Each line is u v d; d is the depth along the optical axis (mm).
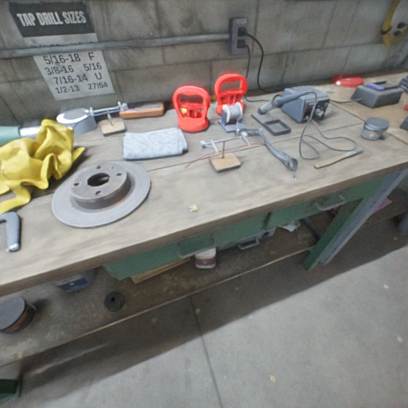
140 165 617
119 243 435
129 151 616
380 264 1323
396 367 972
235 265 1096
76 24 688
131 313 942
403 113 845
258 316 1124
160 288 1017
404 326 1087
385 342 1039
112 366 983
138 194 521
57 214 478
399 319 1109
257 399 902
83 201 474
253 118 822
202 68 917
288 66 1052
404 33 1060
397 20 1091
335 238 1022
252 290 1218
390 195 1442
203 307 1157
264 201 514
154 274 1050
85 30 705
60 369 977
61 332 893
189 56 868
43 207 505
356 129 757
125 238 443
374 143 692
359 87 900
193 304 1168
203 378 951
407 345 1030
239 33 822
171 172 594
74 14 671
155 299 982
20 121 817
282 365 981
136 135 670
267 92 1011
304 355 1006
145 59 821
